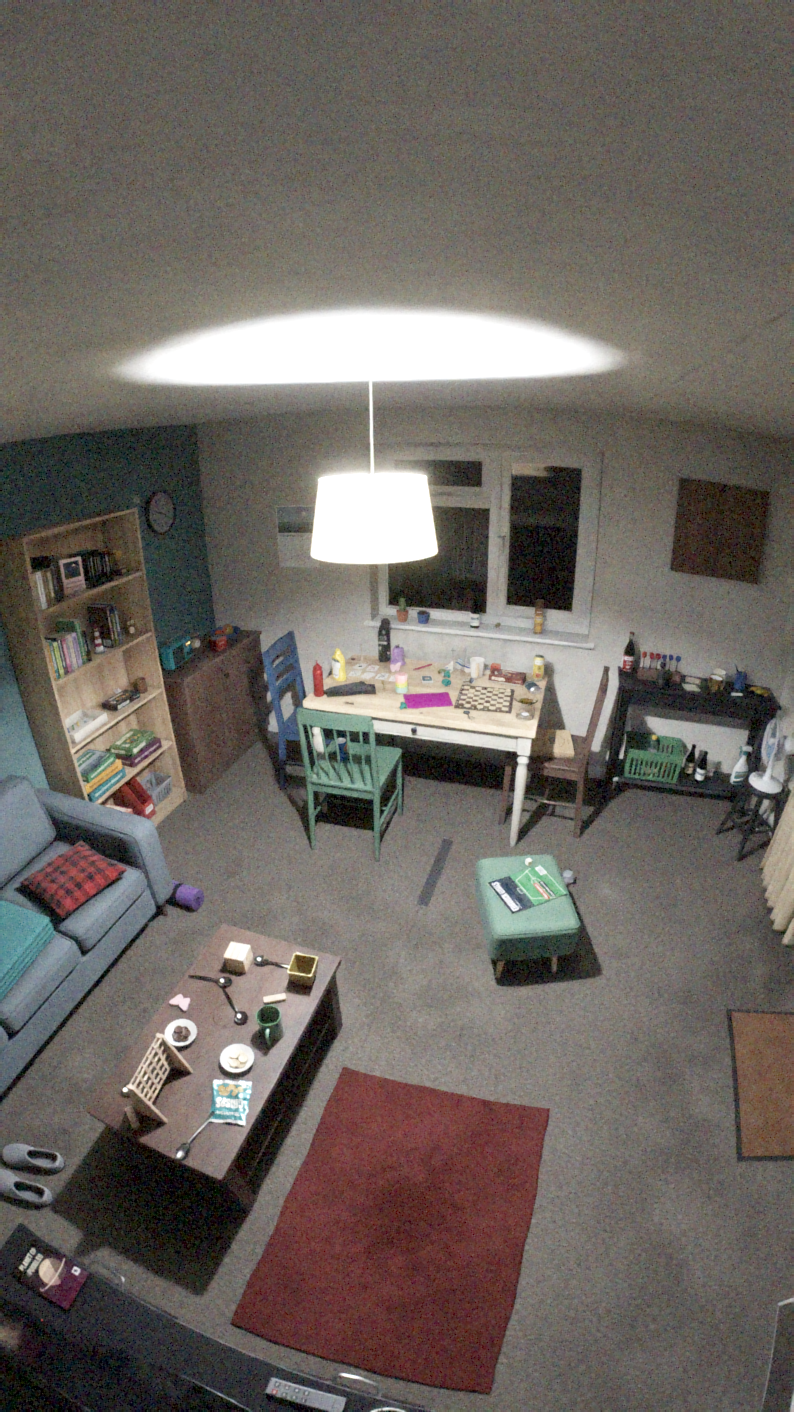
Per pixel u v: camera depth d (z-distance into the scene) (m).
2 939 1.851
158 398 1.749
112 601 3.111
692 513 2.838
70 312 0.555
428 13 0.118
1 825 2.229
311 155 0.269
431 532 1.462
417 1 0.109
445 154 0.272
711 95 0.145
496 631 3.615
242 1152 1.563
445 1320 1.129
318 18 0.120
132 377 1.196
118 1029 2.109
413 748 4.167
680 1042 2.011
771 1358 0.759
